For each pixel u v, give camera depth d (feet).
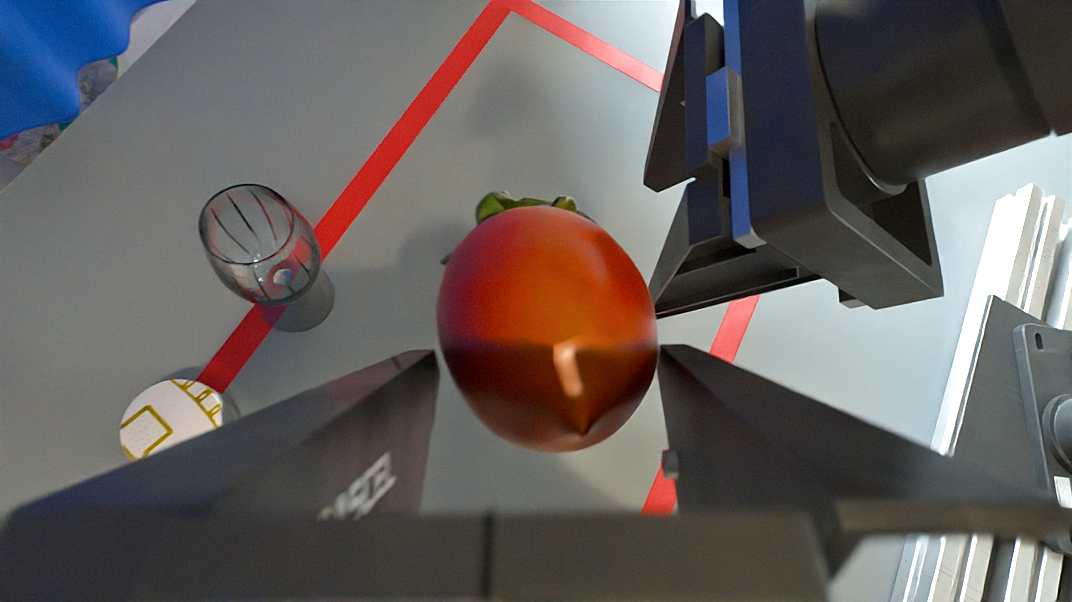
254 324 1.572
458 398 1.605
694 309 0.798
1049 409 1.674
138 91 1.709
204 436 0.259
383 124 1.809
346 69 1.843
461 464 1.556
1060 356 1.749
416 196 1.758
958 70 0.436
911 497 0.174
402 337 1.628
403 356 0.458
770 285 0.721
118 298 1.536
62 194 1.589
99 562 0.172
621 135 1.943
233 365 1.533
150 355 1.508
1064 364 1.744
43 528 0.180
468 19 1.975
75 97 1.643
